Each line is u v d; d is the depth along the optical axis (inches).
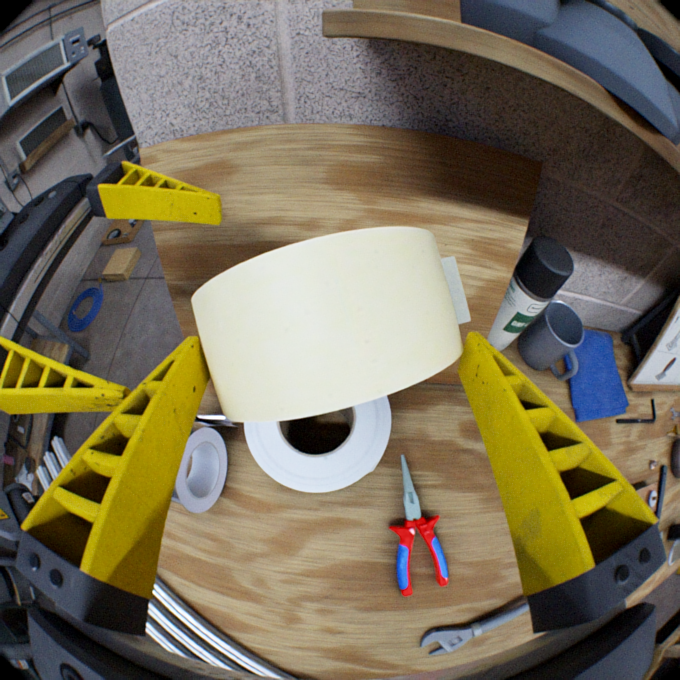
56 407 3.03
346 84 8.12
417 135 8.99
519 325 14.80
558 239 13.10
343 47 6.67
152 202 5.04
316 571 12.31
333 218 11.56
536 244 11.39
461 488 14.30
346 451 11.34
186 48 5.92
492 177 9.61
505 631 9.71
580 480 2.18
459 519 13.52
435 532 13.26
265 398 2.98
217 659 8.41
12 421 37.16
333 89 8.34
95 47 24.45
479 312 13.90
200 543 12.57
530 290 12.50
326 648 9.96
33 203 3.53
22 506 6.46
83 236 63.62
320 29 5.97
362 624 10.80
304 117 9.52
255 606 11.09
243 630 10.22
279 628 10.50
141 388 2.84
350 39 6.34
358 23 2.52
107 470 2.04
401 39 2.72
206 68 7.02
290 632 10.42
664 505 11.48
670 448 13.76
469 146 8.96
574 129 7.38
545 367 16.76
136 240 72.21
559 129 7.71
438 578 11.59
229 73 7.42
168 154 9.58
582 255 13.57
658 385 16.03
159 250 12.81
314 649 9.90
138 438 2.27
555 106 6.85
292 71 7.62
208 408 16.12
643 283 13.74
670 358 14.08
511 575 11.64
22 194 33.82
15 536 4.76
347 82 8.03
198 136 9.17
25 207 3.42
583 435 2.23
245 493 14.09
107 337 57.57
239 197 11.07
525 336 17.14
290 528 13.36
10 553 21.58
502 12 2.09
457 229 11.32
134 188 4.66
